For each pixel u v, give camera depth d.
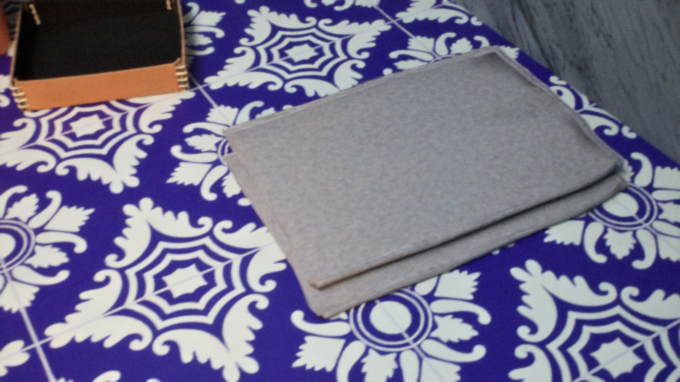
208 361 0.465
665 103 0.571
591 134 0.582
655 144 0.592
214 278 0.509
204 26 0.715
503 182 0.547
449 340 0.473
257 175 0.551
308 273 0.493
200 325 0.483
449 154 0.564
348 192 0.538
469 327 0.480
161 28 0.708
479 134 0.579
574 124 0.586
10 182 0.574
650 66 0.571
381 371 0.459
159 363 0.464
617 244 0.526
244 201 0.558
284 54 0.683
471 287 0.501
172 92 0.647
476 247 0.518
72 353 0.470
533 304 0.492
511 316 0.485
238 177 0.563
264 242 0.530
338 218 0.522
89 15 0.717
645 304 0.491
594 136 0.580
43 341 0.476
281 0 0.745
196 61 0.677
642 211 0.547
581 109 0.626
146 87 0.636
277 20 0.721
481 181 0.547
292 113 0.596
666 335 0.474
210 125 0.617
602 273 0.508
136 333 0.479
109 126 0.617
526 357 0.464
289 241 0.511
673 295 0.495
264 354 0.468
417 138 0.576
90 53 0.682
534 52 0.670
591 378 0.454
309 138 0.578
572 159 0.563
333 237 0.512
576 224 0.539
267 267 0.515
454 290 0.500
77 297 0.499
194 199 0.560
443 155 0.563
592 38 0.609
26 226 0.543
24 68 0.655
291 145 0.573
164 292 0.501
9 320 0.487
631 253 0.520
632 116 0.602
